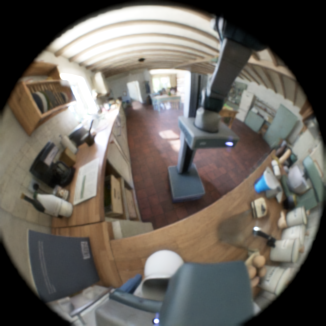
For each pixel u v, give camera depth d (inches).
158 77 217.71
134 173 59.84
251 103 60.27
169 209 43.80
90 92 41.70
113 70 56.72
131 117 134.32
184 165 37.74
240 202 9.18
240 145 64.55
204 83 10.35
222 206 9.64
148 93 172.91
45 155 7.83
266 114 46.20
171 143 73.05
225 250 6.29
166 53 36.52
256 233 5.30
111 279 5.36
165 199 47.12
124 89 157.01
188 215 40.57
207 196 44.24
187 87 12.75
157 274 3.32
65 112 19.31
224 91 5.48
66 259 3.09
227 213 8.94
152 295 2.48
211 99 8.94
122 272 6.28
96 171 16.21
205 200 43.24
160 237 8.94
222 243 6.97
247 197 9.20
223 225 8.24
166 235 8.99
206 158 59.32
